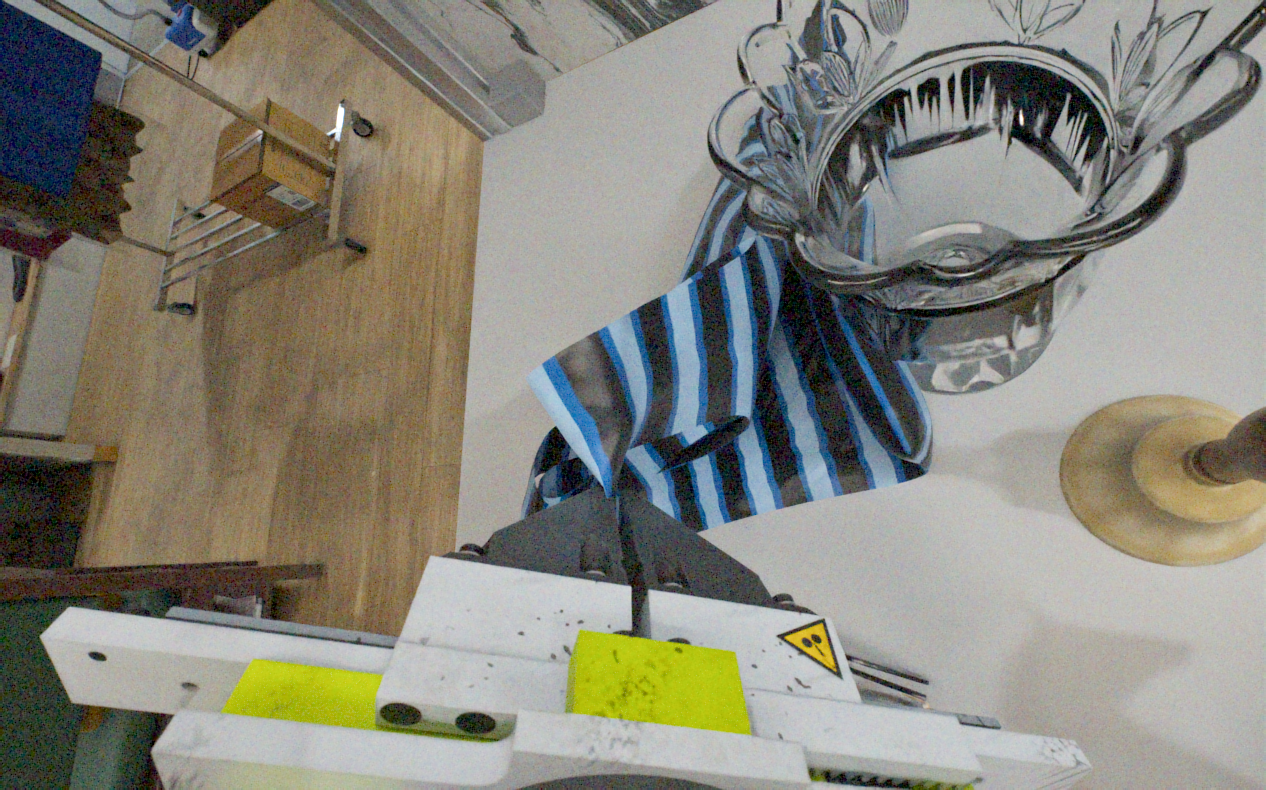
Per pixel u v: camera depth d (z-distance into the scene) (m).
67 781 1.271
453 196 1.837
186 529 2.301
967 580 0.309
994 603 0.301
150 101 3.523
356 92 2.274
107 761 1.398
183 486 2.381
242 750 0.080
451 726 0.094
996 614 0.300
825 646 0.120
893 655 0.320
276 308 2.271
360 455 1.827
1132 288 0.297
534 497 0.368
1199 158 0.293
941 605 0.313
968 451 0.320
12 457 2.772
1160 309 0.290
